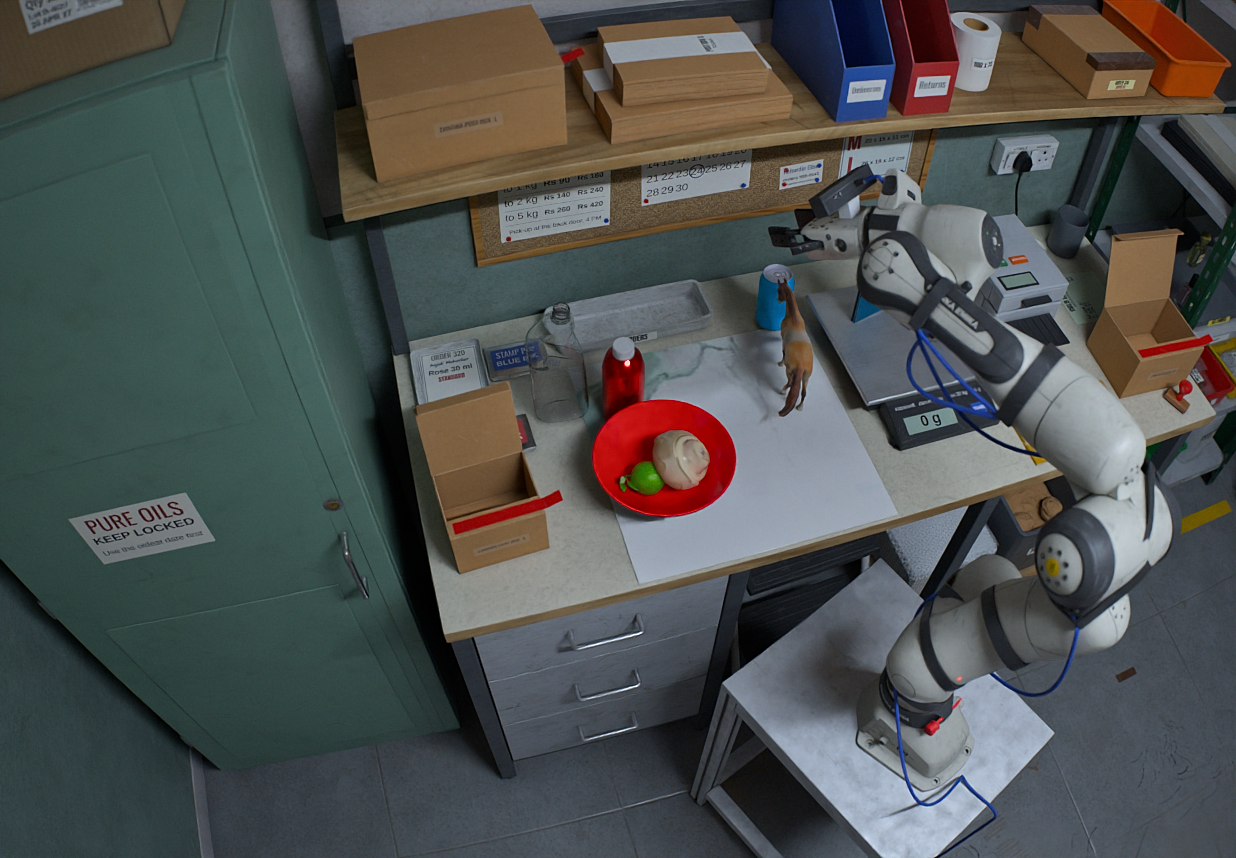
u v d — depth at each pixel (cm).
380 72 113.3
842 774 140.6
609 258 177.2
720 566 146.9
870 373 163.3
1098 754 208.4
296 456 123.0
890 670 116.9
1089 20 138.9
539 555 148.7
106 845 143.7
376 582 152.9
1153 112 137.4
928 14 125.8
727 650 182.5
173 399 107.9
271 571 142.4
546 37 117.6
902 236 106.5
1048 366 94.3
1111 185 190.0
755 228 180.8
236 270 96.6
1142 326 175.0
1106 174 193.2
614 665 173.0
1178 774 201.6
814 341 176.2
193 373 105.7
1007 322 171.8
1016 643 102.9
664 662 178.4
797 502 153.7
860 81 121.6
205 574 138.4
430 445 142.6
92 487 115.8
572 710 186.1
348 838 202.5
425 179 119.0
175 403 108.5
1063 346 175.4
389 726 201.1
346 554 137.2
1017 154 176.4
